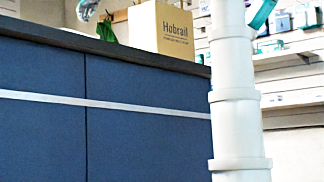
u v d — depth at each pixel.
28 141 1.329
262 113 3.098
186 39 1.984
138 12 1.934
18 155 1.300
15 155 1.294
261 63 3.107
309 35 3.000
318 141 2.907
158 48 1.859
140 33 1.914
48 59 1.422
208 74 1.952
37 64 1.391
